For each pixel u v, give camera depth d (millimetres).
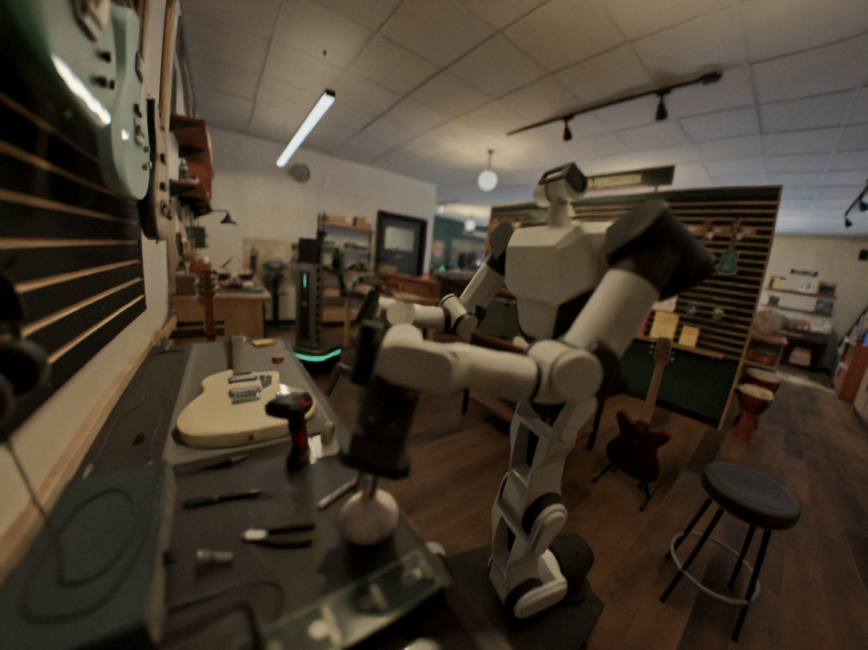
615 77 2075
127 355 986
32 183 428
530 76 2245
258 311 2143
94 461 534
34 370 313
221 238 4129
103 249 756
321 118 3388
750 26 1326
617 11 1475
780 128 2168
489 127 3261
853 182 2684
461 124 3265
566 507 1594
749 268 2389
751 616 962
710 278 2645
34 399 426
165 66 862
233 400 781
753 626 923
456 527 1416
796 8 1154
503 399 2489
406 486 1663
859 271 4793
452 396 2900
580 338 450
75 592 268
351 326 5265
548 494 767
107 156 529
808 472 1921
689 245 429
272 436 720
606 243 500
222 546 435
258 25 1851
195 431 650
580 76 2143
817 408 3251
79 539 326
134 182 645
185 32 1876
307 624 291
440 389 401
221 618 334
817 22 1191
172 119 1588
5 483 358
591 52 1859
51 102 337
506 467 1912
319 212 4883
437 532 1377
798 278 5658
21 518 365
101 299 740
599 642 921
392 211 5675
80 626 241
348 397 2654
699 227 2675
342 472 649
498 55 2044
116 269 859
